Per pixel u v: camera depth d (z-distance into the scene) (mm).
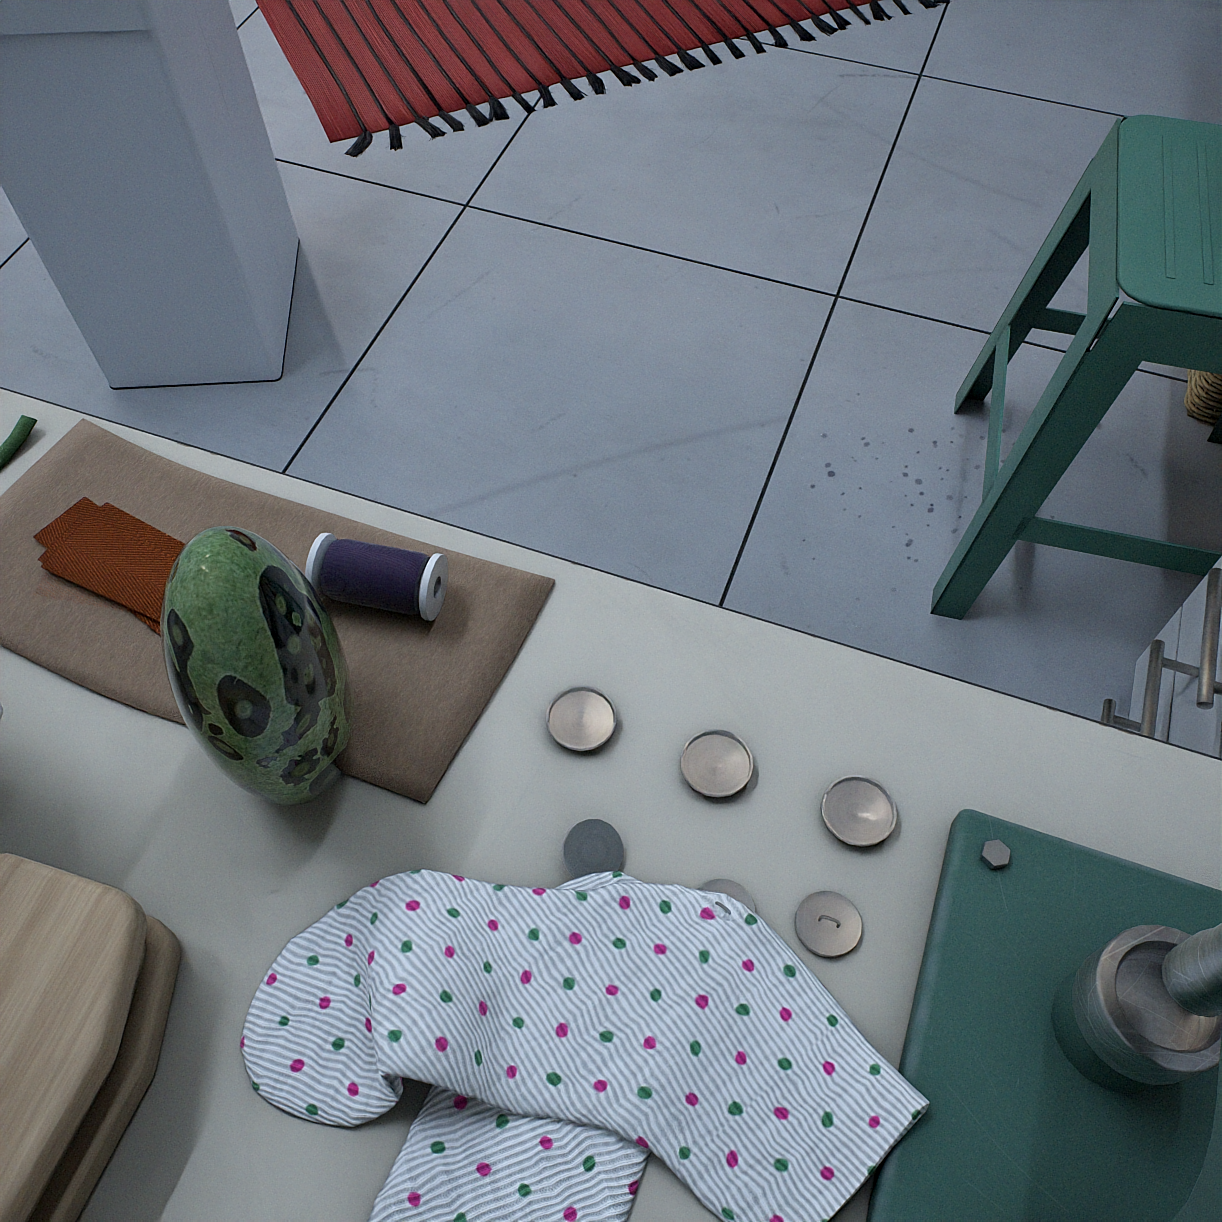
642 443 1457
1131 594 1328
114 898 312
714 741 382
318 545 397
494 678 396
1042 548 1365
